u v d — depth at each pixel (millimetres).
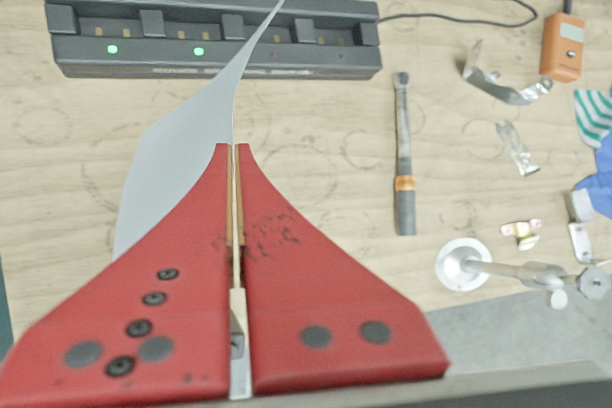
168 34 456
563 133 664
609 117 671
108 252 446
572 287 1841
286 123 517
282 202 90
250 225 80
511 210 622
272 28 494
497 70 627
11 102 424
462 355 1639
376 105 558
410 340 54
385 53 566
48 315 53
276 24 487
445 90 595
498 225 613
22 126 426
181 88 478
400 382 54
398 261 557
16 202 421
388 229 554
